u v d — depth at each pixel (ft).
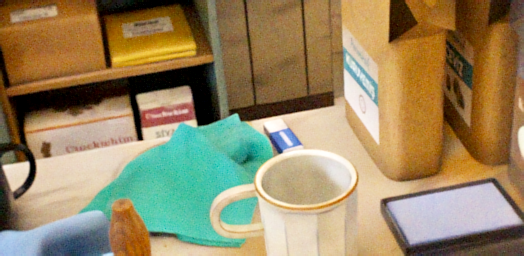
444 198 2.564
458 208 2.519
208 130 3.025
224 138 2.942
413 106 2.583
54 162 2.993
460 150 2.853
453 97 2.881
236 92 8.303
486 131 2.700
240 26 7.970
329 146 2.937
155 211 2.627
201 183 2.735
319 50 8.269
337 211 2.177
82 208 2.749
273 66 8.247
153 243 2.568
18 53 6.482
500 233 2.423
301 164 2.369
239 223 2.599
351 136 2.979
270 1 7.909
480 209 2.507
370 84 2.685
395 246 2.468
